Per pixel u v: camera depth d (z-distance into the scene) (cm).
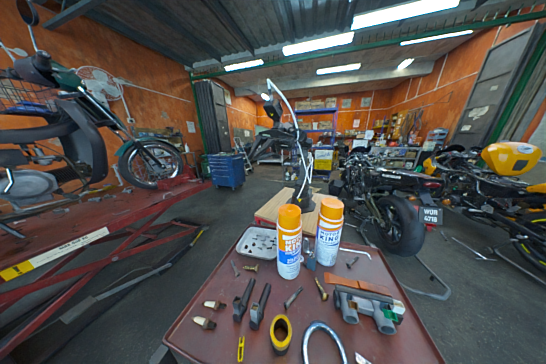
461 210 167.9
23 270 58.2
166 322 82.9
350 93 570.7
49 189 73.6
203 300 34.2
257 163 607.2
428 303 91.3
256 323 28.1
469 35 255.7
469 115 241.3
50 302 80.8
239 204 230.7
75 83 79.2
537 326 79.8
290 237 33.6
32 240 67.5
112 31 205.6
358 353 25.6
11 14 138.3
